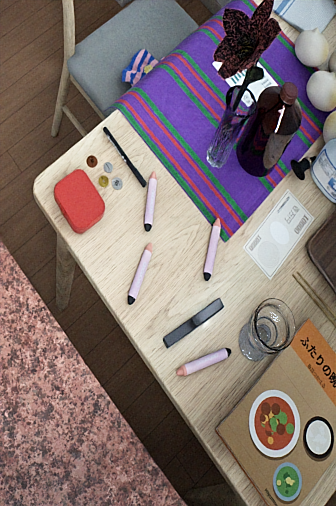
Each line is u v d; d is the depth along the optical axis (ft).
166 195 3.502
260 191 3.458
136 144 3.686
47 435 2.715
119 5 7.246
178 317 3.137
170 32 5.155
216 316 3.119
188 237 3.360
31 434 2.722
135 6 5.340
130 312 3.175
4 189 6.133
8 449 2.694
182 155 3.620
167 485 2.551
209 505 3.874
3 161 6.293
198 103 3.796
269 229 3.336
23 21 7.213
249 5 4.168
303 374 2.860
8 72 6.854
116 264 3.317
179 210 3.448
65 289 4.915
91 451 2.662
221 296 3.172
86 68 5.031
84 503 2.545
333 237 3.255
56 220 3.476
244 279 3.206
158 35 5.146
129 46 5.106
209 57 3.969
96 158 3.652
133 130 3.736
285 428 2.736
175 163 3.596
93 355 5.244
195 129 3.703
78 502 2.550
